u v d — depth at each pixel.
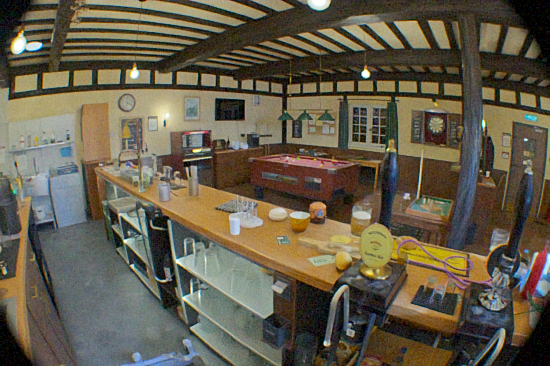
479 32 2.133
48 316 0.965
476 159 1.782
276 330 0.935
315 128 7.639
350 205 5.164
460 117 4.889
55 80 3.386
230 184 6.587
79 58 3.573
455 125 4.877
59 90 3.493
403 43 3.412
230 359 1.477
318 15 2.491
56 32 1.851
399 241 1.033
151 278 2.211
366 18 2.245
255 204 1.614
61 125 3.687
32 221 1.919
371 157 6.659
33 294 0.809
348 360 1.065
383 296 0.639
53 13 1.677
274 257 1.005
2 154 2.786
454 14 1.618
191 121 5.922
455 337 0.480
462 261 0.853
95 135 3.819
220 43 3.598
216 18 2.976
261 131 7.695
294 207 5.061
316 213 1.327
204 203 1.670
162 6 2.371
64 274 2.281
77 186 3.689
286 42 4.179
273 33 2.977
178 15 2.673
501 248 0.521
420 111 5.448
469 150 1.816
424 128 5.539
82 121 3.607
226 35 3.479
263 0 2.479
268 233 1.232
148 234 1.914
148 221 1.891
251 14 2.903
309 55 5.042
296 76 7.678
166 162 5.614
